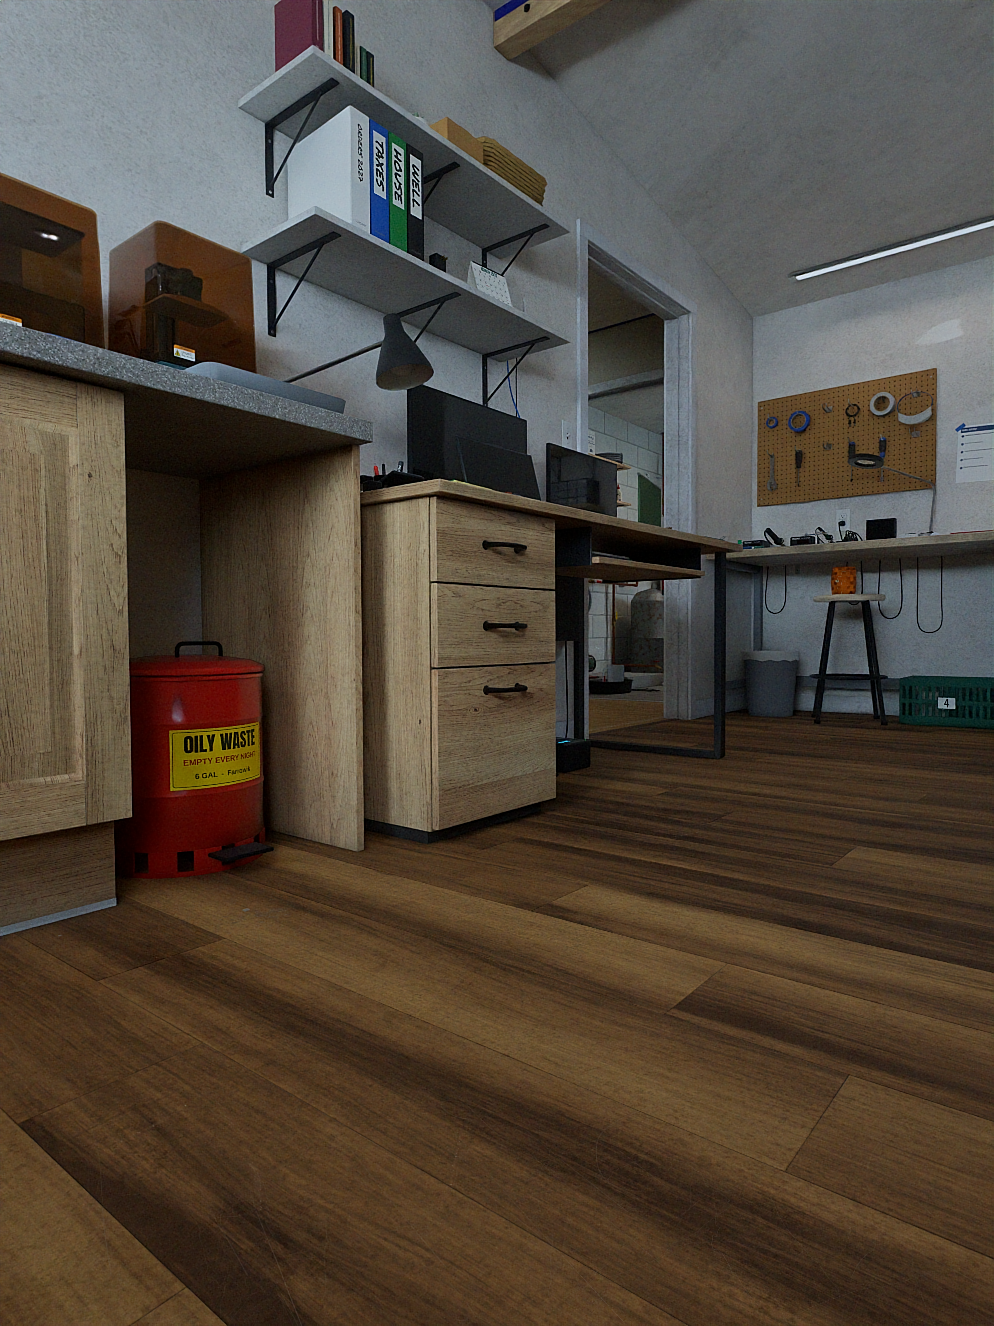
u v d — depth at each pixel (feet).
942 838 5.500
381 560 5.578
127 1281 1.751
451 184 7.708
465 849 5.284
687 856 5.086
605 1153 2.176
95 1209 1.973
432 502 5.262
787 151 10.876
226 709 4.835
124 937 3.764
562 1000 3.088
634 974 3.322
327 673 5.374
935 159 10.792
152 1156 2.173
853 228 12.348
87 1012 3.012
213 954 3.556
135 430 4.788
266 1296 1.710
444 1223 1.920
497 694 5.774
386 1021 2.929
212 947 3.637
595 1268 1.781
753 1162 2.136
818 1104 2.397
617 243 11.281
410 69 8.093
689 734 11.320
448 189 7.794
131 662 4.736
